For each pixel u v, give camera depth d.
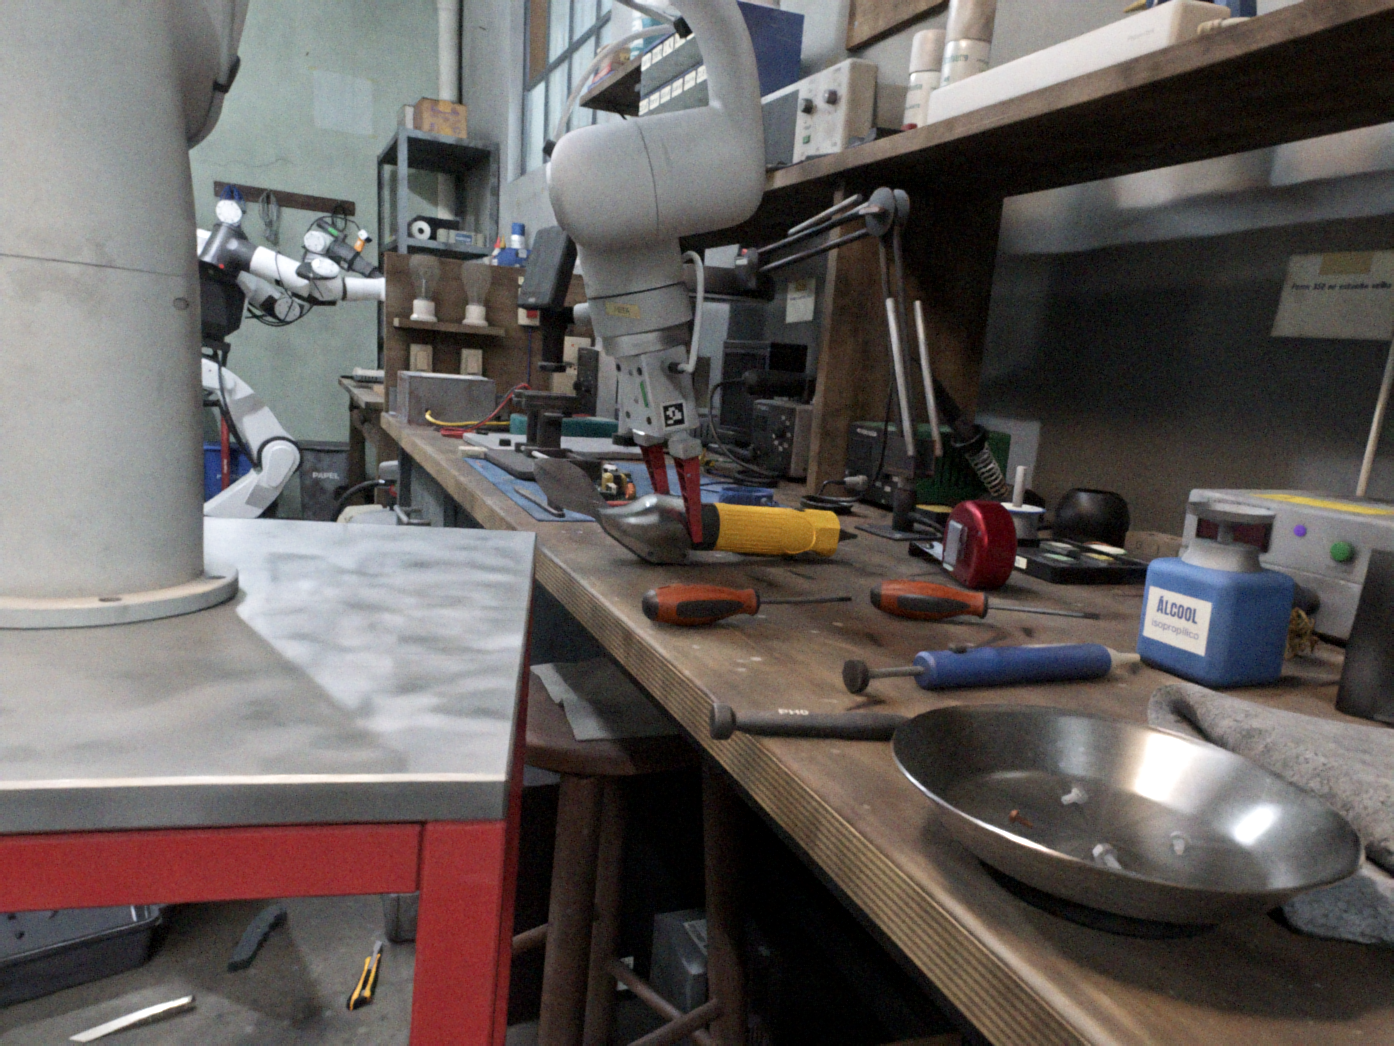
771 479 1.361
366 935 1.791
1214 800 0.385
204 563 0.559
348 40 5.111
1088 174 1.136
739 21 0.630
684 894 1.653
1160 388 1.159
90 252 0.462
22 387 0.462
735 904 1.200
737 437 1.675
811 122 1.458
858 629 0.661
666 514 0.795
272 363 5.218
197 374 0.514
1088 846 0.354
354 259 3.660
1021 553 0.893
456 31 5.185
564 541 0.877
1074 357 1.277
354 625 0.498
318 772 0.336
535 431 1.382
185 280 0.498
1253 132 0.928
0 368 0.461
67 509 0.474
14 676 0.408
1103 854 0.336
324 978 1.676
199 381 0.519
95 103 0.453
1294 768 0.395
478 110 4.884
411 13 5.192
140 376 0.482
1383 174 0.954
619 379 0.810
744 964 1.219
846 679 0.533
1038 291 1.338
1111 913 0.325
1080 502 1.047
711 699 0.513
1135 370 1.191
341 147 5.171
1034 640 0.669
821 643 0.622
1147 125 0.912
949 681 0.546
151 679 0.411
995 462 1.151
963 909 0.333
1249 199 1.069
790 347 1.596
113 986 1.649
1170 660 0.612
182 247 0.495
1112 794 0.399
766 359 1.590
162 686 0.405
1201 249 1.117
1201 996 0.302
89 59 0.448
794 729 0.462
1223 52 0.730
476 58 4.907
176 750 0.348
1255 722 0.424
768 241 2.059
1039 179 1.176
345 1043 1.537
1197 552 0.609
